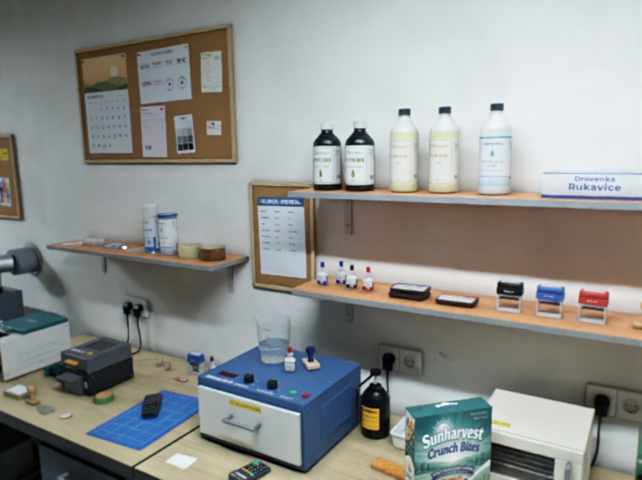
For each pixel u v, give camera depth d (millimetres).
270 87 1960
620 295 1470
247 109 2028
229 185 2131
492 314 1472
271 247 2054
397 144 1577
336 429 1674
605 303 1359
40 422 1859
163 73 2207
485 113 1582
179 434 1765
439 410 1273
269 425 1560
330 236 1924
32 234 2898
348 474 1534
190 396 2032
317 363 1746
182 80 2159
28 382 2186
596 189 1308
